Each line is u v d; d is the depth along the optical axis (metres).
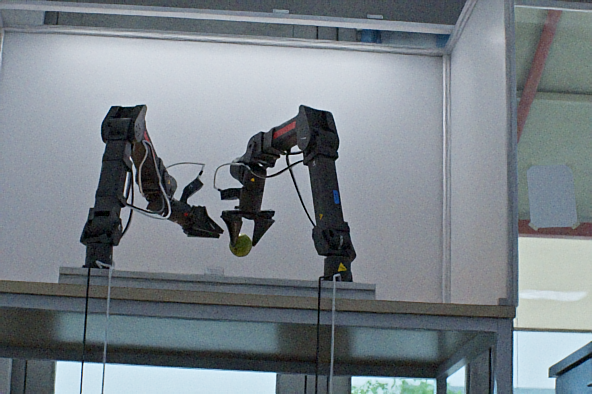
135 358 3.576
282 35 4.147
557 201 4.062
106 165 3.034
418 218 3.788
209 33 3.879
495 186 3.192
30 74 3.825
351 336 3.186
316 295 2.886
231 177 3.782
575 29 5.699
